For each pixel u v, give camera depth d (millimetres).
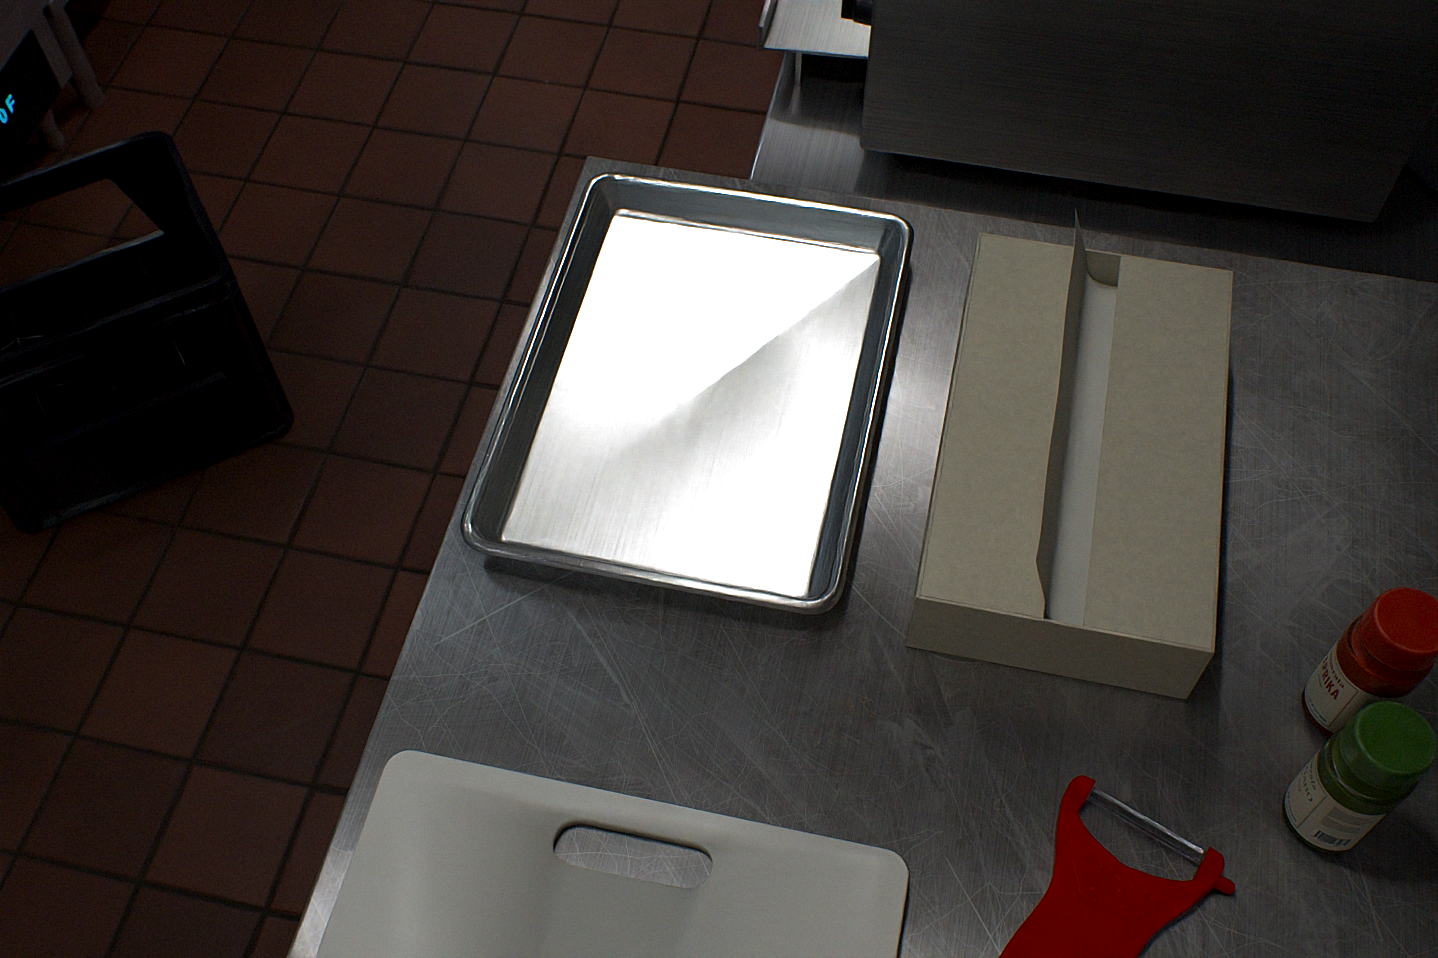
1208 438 892
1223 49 1084
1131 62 1111
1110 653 840
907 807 833
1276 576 909
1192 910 799
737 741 856
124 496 2025
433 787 831
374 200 2336
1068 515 885
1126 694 868
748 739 857
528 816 821
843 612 901
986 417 903
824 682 876
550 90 2461
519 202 2325
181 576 1969
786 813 832
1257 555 917
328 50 2527
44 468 1926
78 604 1949
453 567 923
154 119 2441
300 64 2507
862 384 982
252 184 2357
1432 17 1025
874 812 832
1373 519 929
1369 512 932
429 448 2074
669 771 847
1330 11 1039
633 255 1058
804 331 1018
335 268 2259
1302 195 1180
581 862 819
